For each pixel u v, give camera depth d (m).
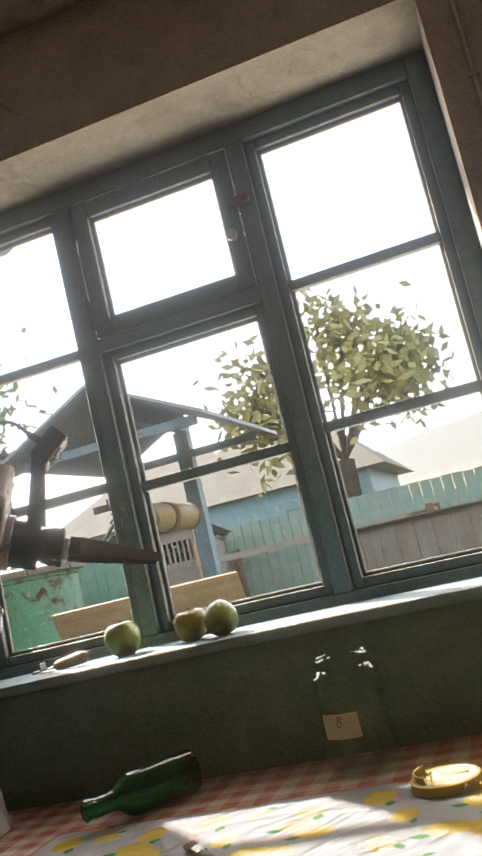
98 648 1.684
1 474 0.901
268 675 1.395
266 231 1.665
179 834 1.110
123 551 0.933
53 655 1.729
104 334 1.737
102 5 1.593
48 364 1.792
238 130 1.683
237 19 1.508
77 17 1.607
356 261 1.610
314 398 1.608
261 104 1.646
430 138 1.567
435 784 1.027
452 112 1.380
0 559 0.913
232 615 1.473
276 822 1.065
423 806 0.996
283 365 1.616
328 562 1.560
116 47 1.577
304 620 1.398
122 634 1.554
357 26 1.469
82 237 1.770
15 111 1.632
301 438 1.594
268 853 0.960
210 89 1.554
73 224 1.779
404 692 1.330
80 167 1.721
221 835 1.065
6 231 1.835
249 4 1.503
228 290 1.663
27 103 1.625
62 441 0.962
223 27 1.515
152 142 1.690
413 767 1.168
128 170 1.750
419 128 1.590
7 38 1.651
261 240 1.650
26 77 1.630
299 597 1.587
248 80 1.554
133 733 1.457
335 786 1.164
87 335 1.748
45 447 0.956
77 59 1.600
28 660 1.745
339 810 1.054
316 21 1.463
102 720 1.476
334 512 1.579
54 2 1.592
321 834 0.982
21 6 1.581
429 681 1.320
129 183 1.748
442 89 1.387
